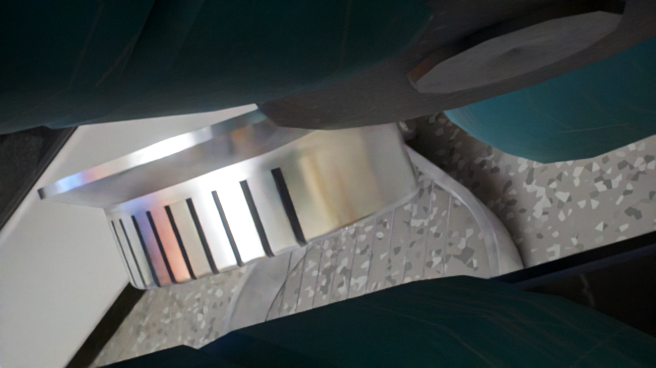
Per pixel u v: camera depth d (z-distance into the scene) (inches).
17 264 11.45
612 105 3.20
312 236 7.73
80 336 12.25
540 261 9.12
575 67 2.21
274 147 7.63
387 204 8.01
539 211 9.43
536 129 3.44
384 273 10.36
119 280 12.27
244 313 10.94
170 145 7.18
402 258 10.30
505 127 3.52
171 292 12.69
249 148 7.48
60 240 11.64
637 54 2.96
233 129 7.15
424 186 10.63
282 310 11.11
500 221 9.55
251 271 10.97
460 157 10.50
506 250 8.99
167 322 12.41
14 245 11.35
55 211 11.47
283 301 11.18
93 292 12.13
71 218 11.61
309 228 7.72
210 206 7.78
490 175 10.08
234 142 7.31
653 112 3.20
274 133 7.43
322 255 11.14
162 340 12.29
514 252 9.17
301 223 7.71
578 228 9.03
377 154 8.04
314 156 7.73
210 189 7.75
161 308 12.65
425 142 10.98
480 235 9.76
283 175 7.68
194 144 7.15
